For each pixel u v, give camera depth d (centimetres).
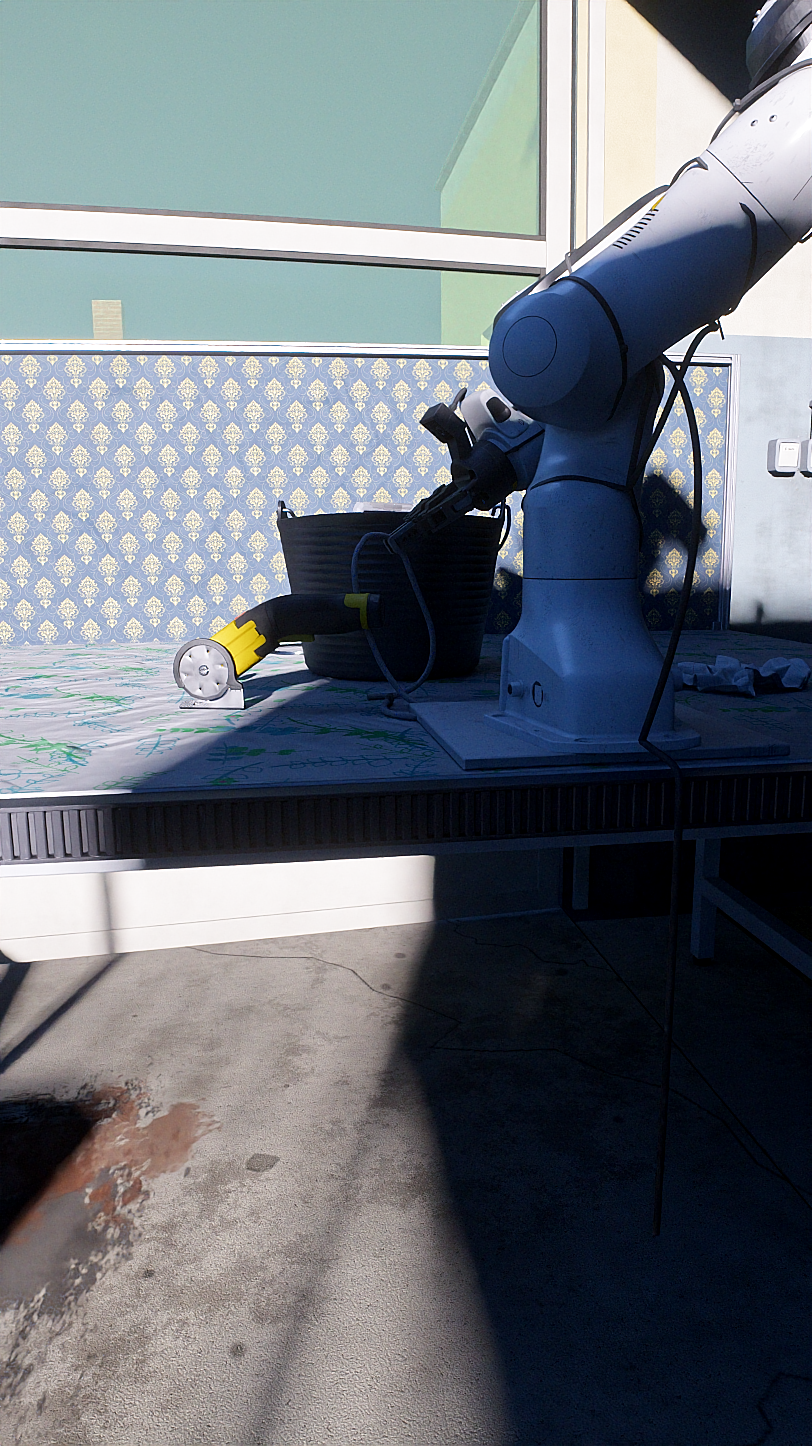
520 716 90.7
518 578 204.1
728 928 244.2
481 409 113.0
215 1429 103.6
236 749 87.8
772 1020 195.7
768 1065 178.4
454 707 103.3
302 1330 117.7
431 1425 104.0
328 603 106.5
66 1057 184.0
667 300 78.3
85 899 224.4
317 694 121.2
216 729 97.9
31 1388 108.6
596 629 84.8
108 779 76.5
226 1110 166.2
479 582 133.8
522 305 78.4
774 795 78.6
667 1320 118.4
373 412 193.5
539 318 77.1
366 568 127.1
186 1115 164.7
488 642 187.2
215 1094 171.3
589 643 83.7
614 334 78.1
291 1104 168.0
